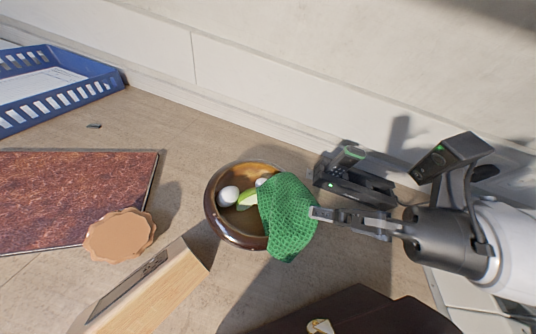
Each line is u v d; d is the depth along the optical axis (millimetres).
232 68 379
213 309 241
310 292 283
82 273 234
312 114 411
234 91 424
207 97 508
